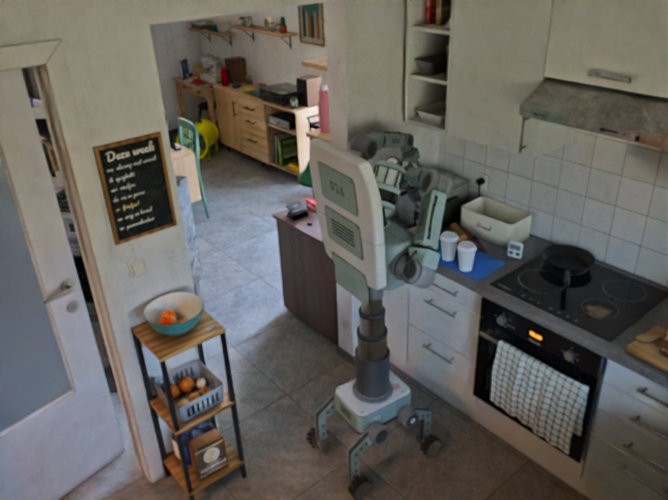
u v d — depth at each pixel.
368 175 2.172
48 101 2.150
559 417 2.585
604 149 2.767
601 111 2.279
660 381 2.236
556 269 2.850
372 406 2.851
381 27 2.960
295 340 3.980
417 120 3.190
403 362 3.645
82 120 2.194
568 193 2.985
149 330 2.590
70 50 2.088
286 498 2.892
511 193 3.253
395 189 2.472
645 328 2.483
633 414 2.422
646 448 2.427
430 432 3.085
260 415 3.384
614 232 2.863
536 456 3.024
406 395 2.928
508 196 3.275
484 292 2.783
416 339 3.363
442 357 3.171
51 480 2.854
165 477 3.023
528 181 3.144
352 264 2.511
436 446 3.059
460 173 3.487
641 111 2.200
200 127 6.939
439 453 3.106
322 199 2.517
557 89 2.456
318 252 3.691
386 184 2.457
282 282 4.185
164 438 2.958
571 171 2.933
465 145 3.391
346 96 2.965
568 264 2.928
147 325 2.623
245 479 2.998
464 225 3.271
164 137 2.421
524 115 2.477
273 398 3.502
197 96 8.032
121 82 2.238
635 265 2.835
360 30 2.882
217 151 7.247
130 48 2.217
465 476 2.974
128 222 2.437
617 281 2.792
